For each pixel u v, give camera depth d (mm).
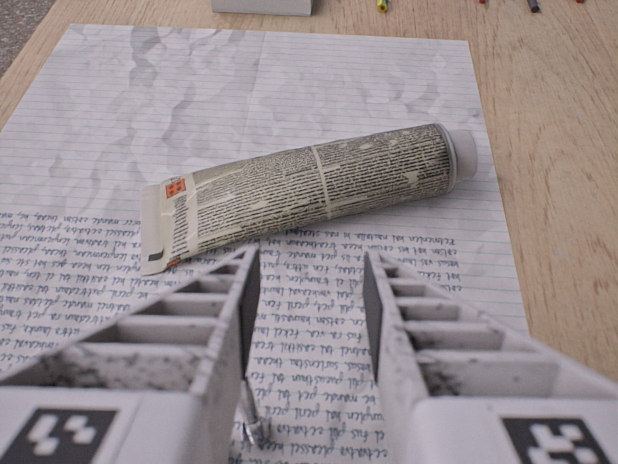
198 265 244
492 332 104
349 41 359
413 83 331
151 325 104
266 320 227
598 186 278
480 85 331
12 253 247
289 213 238
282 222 239
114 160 286
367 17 379
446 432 74
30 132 299
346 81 331
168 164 284
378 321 117
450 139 244
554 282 240
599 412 78
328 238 254
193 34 362
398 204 258
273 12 378
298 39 360
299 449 194
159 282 238
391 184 242
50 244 250
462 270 244
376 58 347
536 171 284
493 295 236
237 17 377
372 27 370
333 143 254
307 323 226
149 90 324
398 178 241
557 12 387
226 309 110
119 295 234
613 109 318
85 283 237
